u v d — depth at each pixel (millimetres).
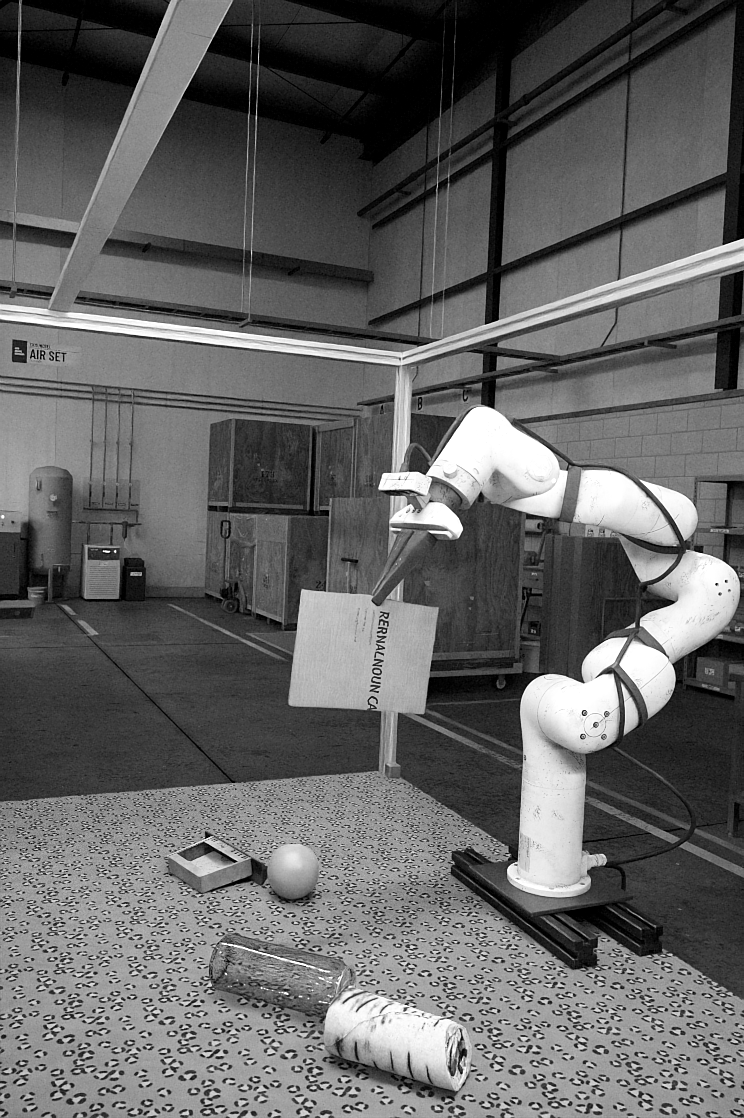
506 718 6582
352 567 7650
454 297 12722
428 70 13295
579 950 1226
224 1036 1038
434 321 13235
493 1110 928
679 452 8741
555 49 10691
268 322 8636
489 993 1157
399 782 2053
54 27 12352
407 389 2082
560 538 8203
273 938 1280
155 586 14189
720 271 1201
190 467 14316
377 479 11757
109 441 13780
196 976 1168
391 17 12051
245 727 5977
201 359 14295
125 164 994
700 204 8560
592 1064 1014
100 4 11926
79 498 13644
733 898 3544
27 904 1355
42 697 6624
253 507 13336
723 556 8168
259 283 14619
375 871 1536
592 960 1236
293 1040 1036
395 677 1244
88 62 13292
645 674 1303
